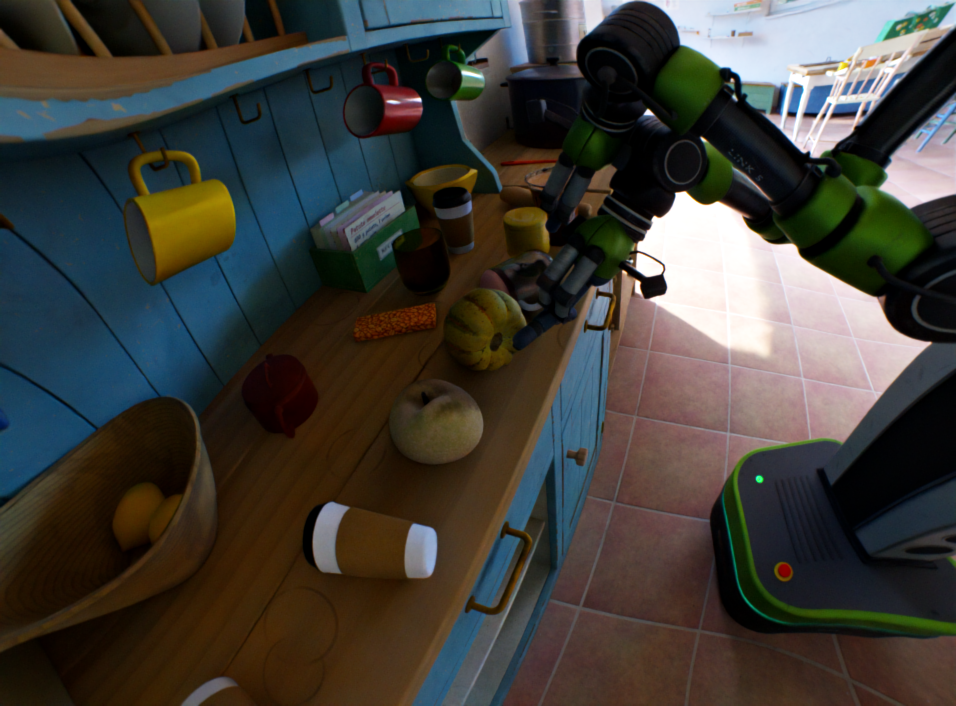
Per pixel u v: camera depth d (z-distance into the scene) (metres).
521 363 0.511
